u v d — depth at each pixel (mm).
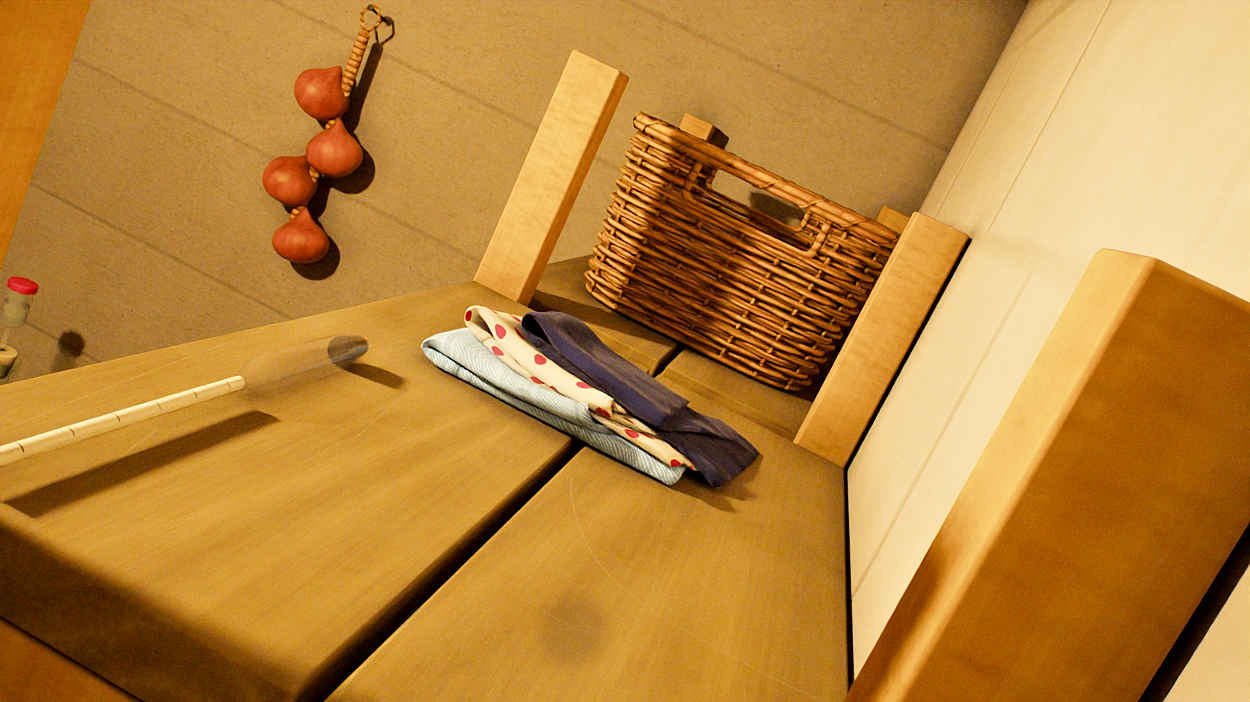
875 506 593
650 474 555
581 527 457
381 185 1461
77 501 311
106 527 305
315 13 1446
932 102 1317
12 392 352
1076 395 192
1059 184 536
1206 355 187
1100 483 193
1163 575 193
